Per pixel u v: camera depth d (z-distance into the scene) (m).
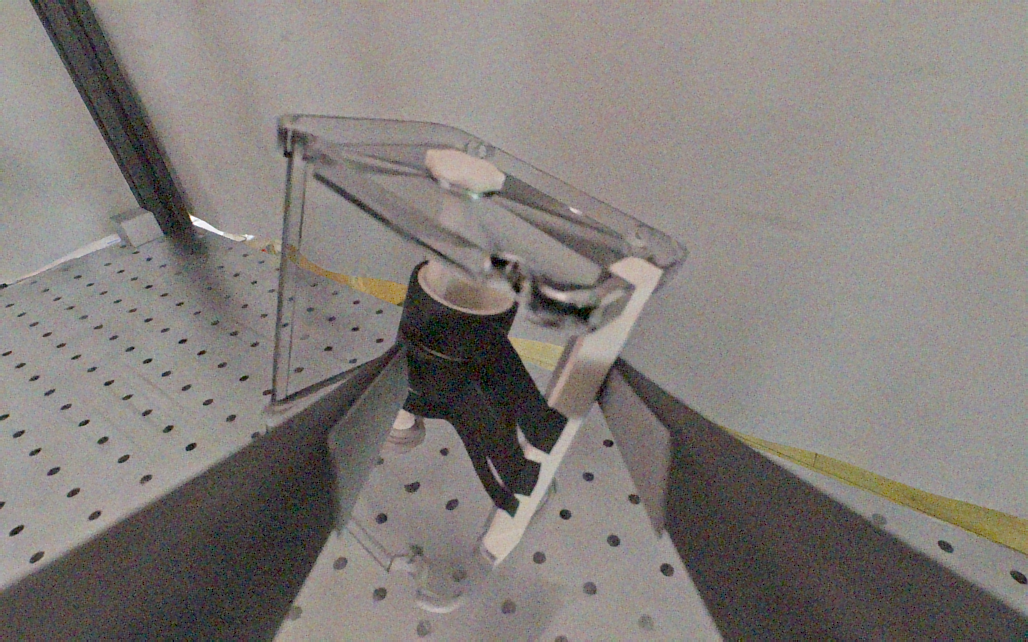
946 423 0.221
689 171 0.216
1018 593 0.206
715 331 0.252
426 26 0.255
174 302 0.406
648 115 0.215
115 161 0.495
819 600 0.051
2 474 0.275
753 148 0.197
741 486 0.070
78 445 0.289
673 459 0.088
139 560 0.052
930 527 0.230
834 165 0.185
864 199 0.187
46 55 0.431
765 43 0.177
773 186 0.200
